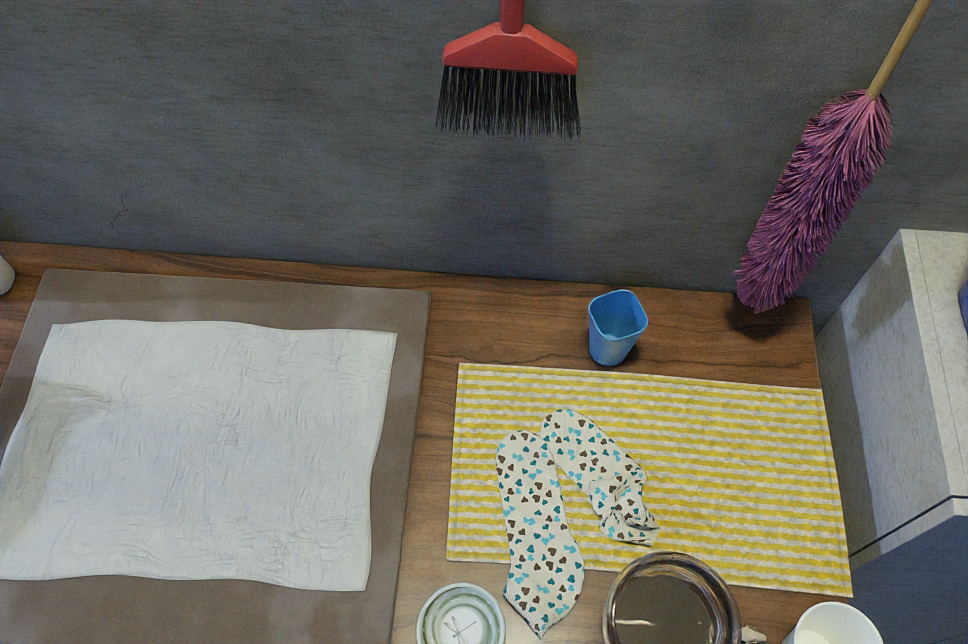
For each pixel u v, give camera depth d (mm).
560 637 902
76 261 1122
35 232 1124
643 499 973
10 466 973
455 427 1012
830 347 1164
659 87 806
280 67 820
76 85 865
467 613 904
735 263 1067
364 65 809
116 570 918
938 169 884
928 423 878
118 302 1083
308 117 881
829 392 1156
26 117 916
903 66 764
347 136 902
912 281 943
